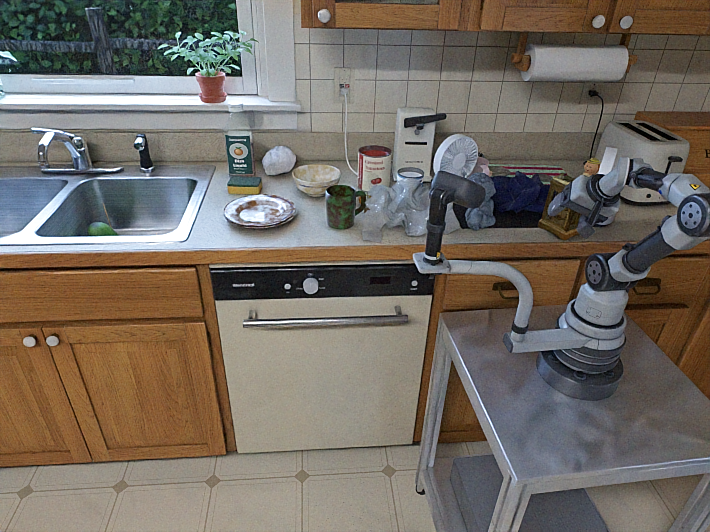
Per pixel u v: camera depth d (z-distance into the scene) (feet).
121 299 4.402
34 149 5.555
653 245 2.877
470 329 4.240
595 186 3.309
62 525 5.237
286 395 5.196
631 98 5.873
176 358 4.805
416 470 5.905
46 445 5.287
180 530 5.228
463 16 4.328
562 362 3.663
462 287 4.640
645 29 4.447
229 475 5.781
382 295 4.605
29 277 4.209
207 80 5.223
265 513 5.409
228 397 5.231
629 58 4.907
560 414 3.489
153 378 4.915
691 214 2.549
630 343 4.146
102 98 5.412
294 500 5.544
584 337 3.452
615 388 3.627
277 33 5.155
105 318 4.495
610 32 4.440
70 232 4.917
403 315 4.554
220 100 5.384
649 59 5.652
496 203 4.977
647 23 4.422
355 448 6.139
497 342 4.109
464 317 4.375
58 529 5.201
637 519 5.471
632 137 4.977
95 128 5.513
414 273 4.503
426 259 3.072
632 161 3.089
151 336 4.637
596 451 3.239
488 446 6.218
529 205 4.878
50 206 4.702
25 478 5.677
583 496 4.771
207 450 5.533
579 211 3.464
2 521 5.253
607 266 3.230
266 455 6.020
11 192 5.284
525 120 5.906
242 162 5.297
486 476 4.923
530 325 4.308
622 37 4.990
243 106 5.376
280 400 5.227
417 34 5.307
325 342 4.861
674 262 4.695
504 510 3.253
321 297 4.560
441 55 5.440
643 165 2.997
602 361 3.485
